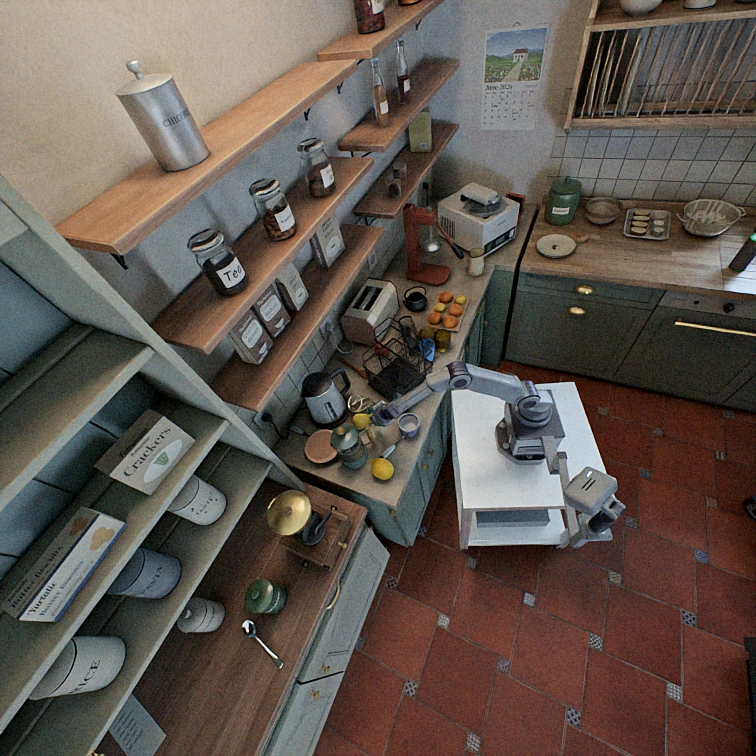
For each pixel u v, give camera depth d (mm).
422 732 1578
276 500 1031
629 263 1792
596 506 703
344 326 1686
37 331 693
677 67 1569
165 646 1128
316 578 1176
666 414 2252
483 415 1549
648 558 1825
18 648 657
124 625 903
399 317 1833
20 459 554
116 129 751
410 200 2143
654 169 1873
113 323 655
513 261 1952
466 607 1821
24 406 622
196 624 1042
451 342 1681
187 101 867
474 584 1874
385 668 1728
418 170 1751
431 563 1963
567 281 1911
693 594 1713
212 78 908
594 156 1932
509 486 1357
